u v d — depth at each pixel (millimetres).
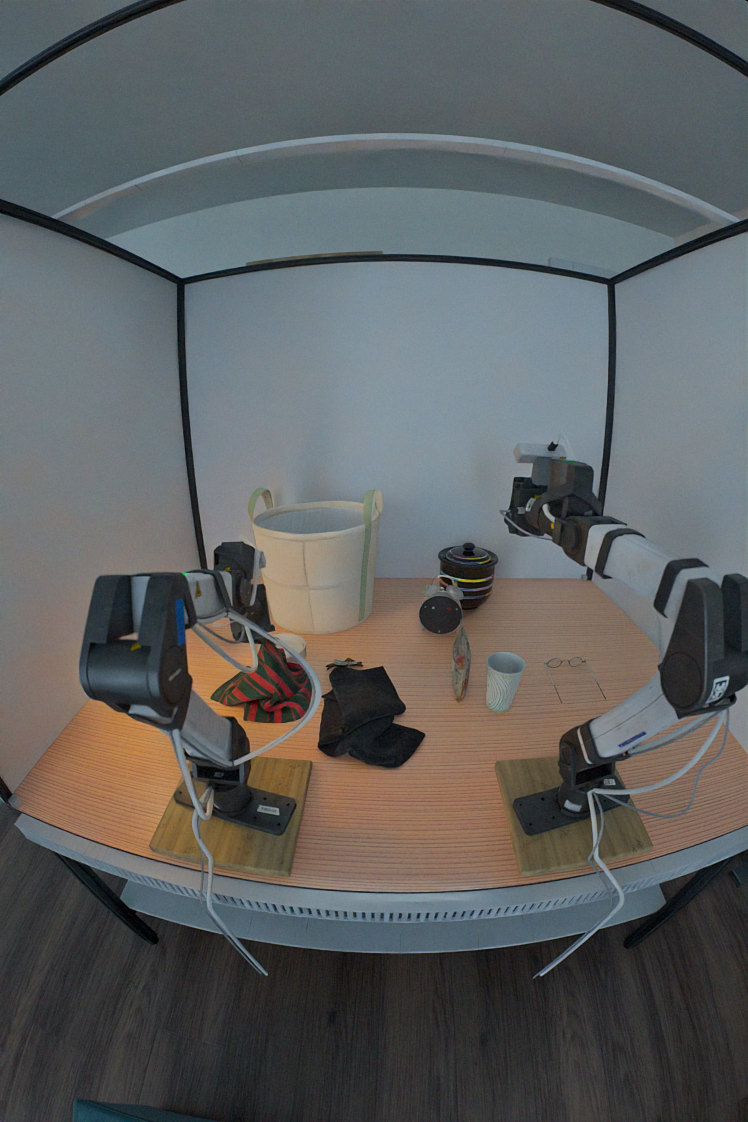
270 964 788
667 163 711
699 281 614
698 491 790
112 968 666
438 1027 608
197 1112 305
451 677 921
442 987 723
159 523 1164
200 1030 557
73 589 779
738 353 566
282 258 1476
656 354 877
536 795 567
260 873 478
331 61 516
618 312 1021
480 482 1319
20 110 306
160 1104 296
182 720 373
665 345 826
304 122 825
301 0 252
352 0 265
